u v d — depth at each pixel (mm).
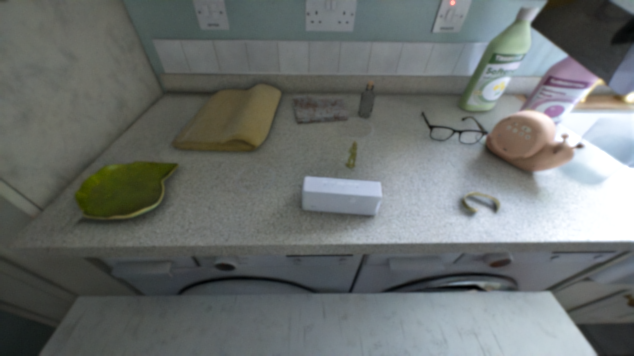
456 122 674
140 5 639
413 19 675
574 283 635
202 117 626
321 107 708
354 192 389
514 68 641
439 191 469
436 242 383
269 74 768
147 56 726
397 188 473
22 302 750
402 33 700
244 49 716
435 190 471
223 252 390
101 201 424
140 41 695
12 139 390
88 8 528
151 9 645
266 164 522
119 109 616
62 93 471
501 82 663
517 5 657
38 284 632
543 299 455
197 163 521
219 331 407
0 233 467
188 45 705
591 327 1087
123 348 387
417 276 599
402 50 728
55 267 579
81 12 511
